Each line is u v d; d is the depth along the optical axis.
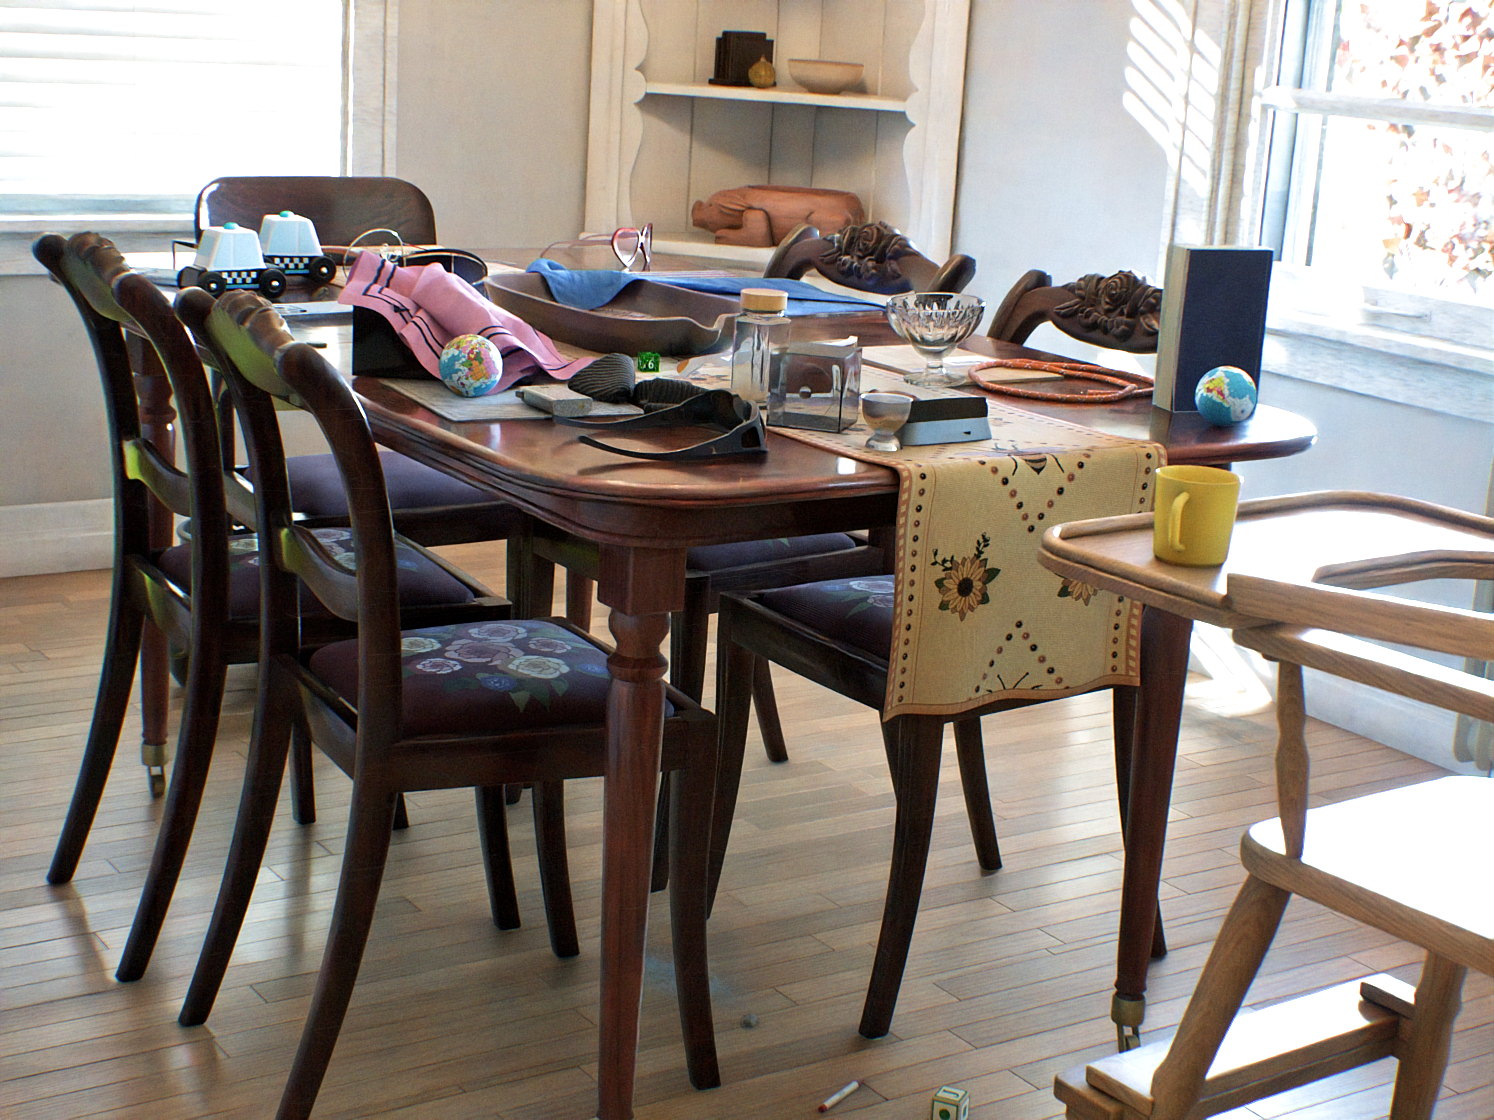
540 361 2.561
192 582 2.746
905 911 2.751
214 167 4.617
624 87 4.981
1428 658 3.943
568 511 2.229
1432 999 2.112
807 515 2.261
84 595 4.427
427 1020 2.761
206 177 4.600
